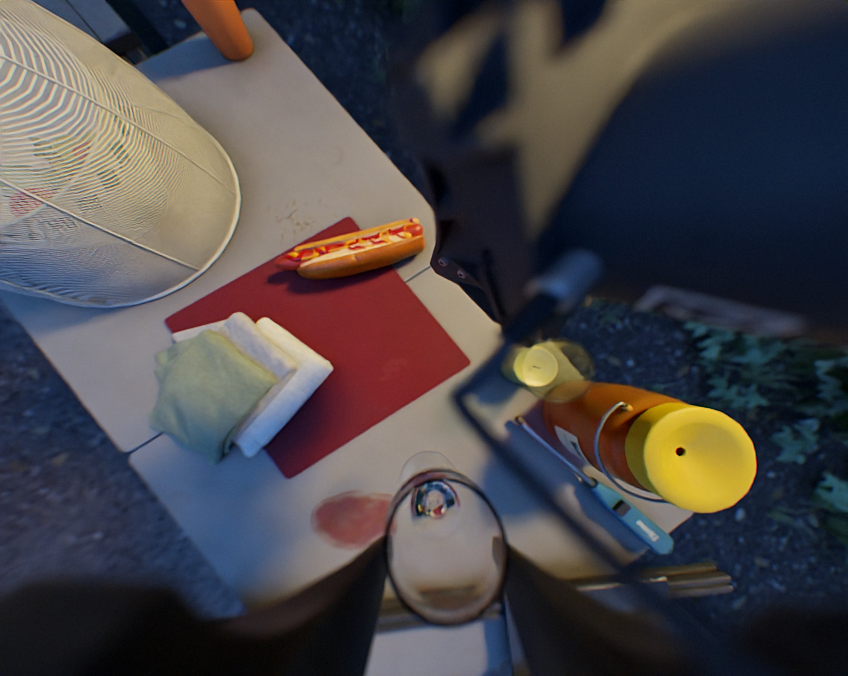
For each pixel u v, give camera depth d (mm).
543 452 282
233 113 301
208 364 243
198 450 261
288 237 292
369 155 303
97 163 182
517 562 72
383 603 259
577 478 281
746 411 1071
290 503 269
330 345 279
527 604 65
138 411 271
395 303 286
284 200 295
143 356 275
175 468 267
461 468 278
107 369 273
